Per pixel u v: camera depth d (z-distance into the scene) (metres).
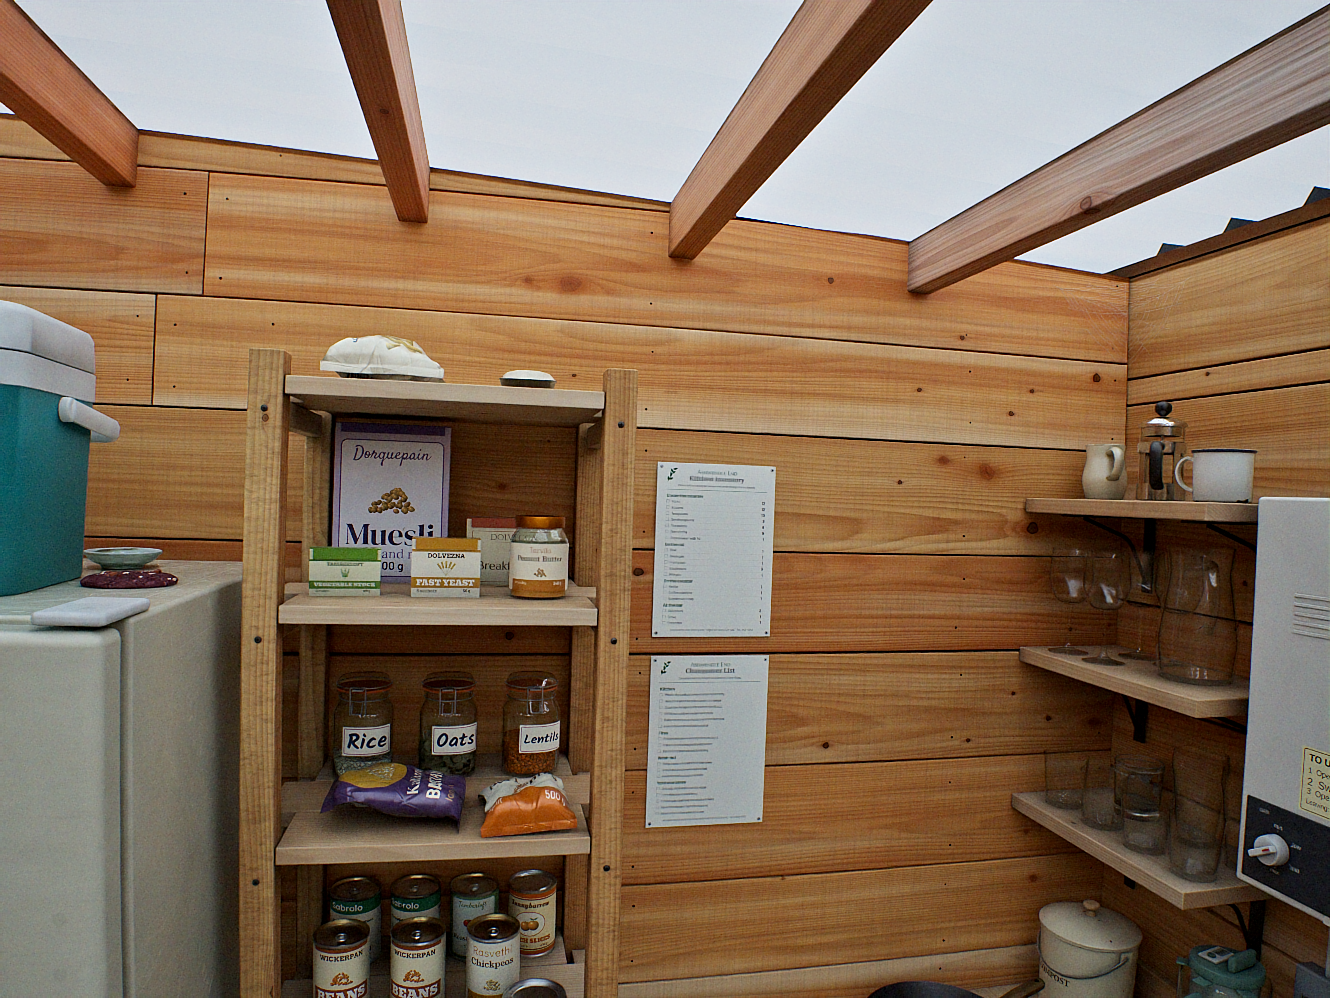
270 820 0.969
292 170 1.299
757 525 1.455
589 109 1.098
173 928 0.839
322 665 1.278
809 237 1.471
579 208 1.390
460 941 1.273
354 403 1.067
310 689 1.275
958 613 1.540
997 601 1.556
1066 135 1.047
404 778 1.071
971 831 1.553
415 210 1.279
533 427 1.383
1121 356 1.602
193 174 1.271
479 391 1.012
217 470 1.288
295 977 1.241
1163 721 1.488
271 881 0.971
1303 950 1.191
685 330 1.429
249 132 1.248
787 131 0.906
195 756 0.906
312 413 1.198
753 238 1.450
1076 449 1.586
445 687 1.229
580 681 1.357
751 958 1.472
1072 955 1.402
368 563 1.082
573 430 1.396
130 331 1.258
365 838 1.014
